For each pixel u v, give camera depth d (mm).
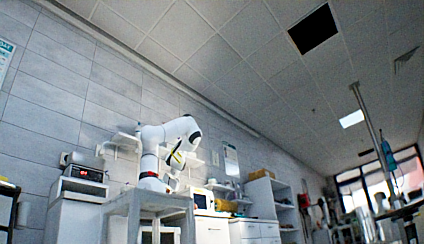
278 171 4914
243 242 2249
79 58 2023
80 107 1889
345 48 2900
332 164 7280
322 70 3248
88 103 1962
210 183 2738
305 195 5254
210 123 3409
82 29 2127
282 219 3796
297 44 2777
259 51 2841
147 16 2282
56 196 1288
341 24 2554
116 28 2353
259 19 2442
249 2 2268
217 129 3510
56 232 1114
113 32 2390
